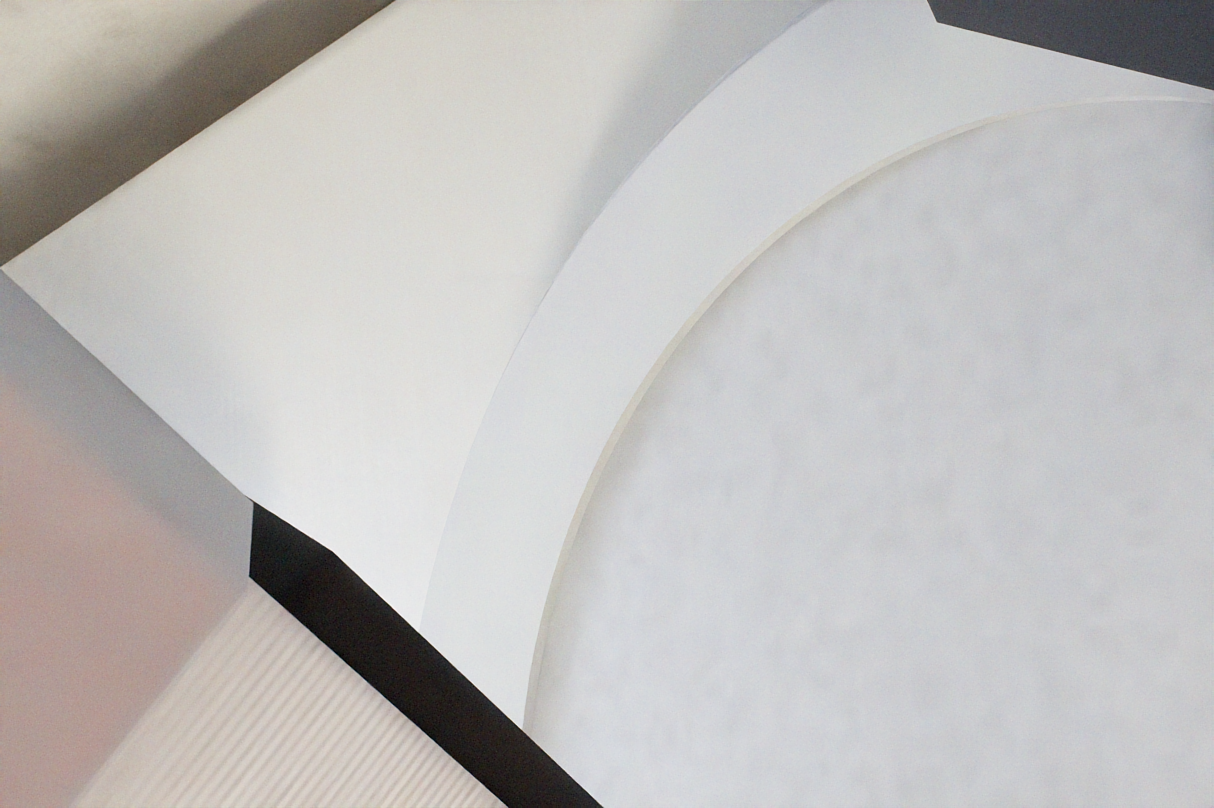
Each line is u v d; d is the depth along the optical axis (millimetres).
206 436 172
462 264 152
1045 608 97
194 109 234
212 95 231
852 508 107
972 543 101
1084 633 96
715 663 111
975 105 105
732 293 116
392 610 50
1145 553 94
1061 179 101
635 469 118
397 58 163
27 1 209
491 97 154
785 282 113
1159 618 93
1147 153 98
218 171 179
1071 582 97
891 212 108
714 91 118
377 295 159
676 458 116
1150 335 96
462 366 150
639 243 120
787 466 110
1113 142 99
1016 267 102
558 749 119
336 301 163
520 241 148
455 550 127
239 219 175
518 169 150
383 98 163
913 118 108
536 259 147
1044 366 100
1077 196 100
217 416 171
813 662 107
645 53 143
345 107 167
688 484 115
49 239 198
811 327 111
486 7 156
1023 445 100
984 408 102
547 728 119
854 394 108
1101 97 100
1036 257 101
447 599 127
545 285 145
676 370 117
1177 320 95
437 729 52
